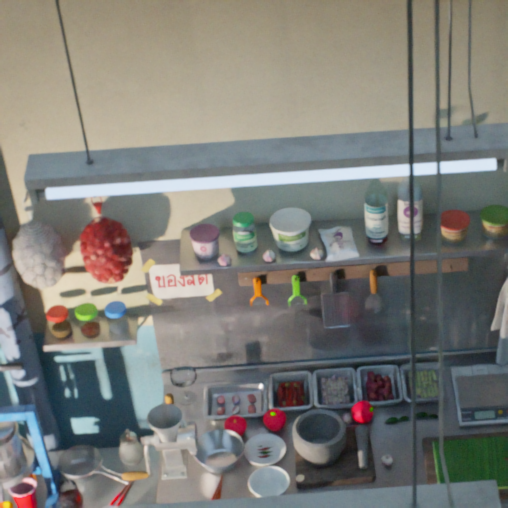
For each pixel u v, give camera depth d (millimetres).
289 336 4923
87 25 4037
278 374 4985
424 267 4718
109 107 4232
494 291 4835
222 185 3422
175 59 4131
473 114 3382
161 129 4298
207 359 4975
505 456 4656
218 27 4067
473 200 4560
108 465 5009
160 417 4608
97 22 4032
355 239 4493
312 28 4088
